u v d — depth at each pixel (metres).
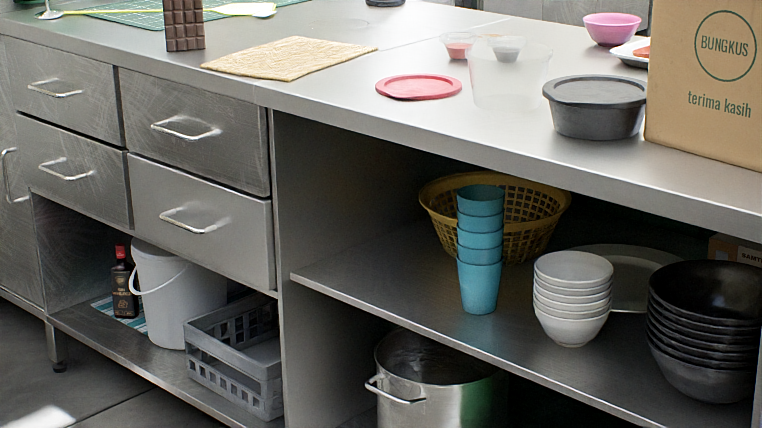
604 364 1.670
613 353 1.701
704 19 1.410
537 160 1.475
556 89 1.575
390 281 1.952
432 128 1.597
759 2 1.345
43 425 2.500
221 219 2.034
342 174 2.033
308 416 2.123
